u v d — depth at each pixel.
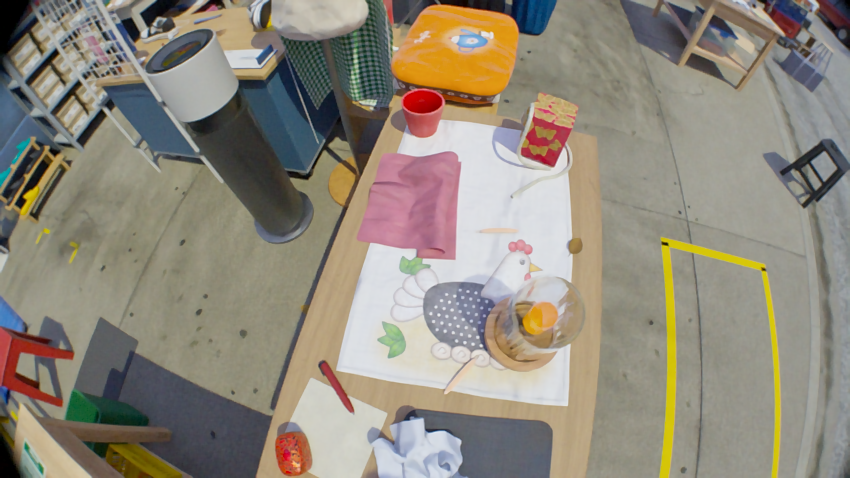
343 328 0.638
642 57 2.387
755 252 1.538
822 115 2.418
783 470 0.975
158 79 0.692
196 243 1.513
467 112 0.919
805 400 1.125
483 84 0.920
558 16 2.626
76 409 0.851
